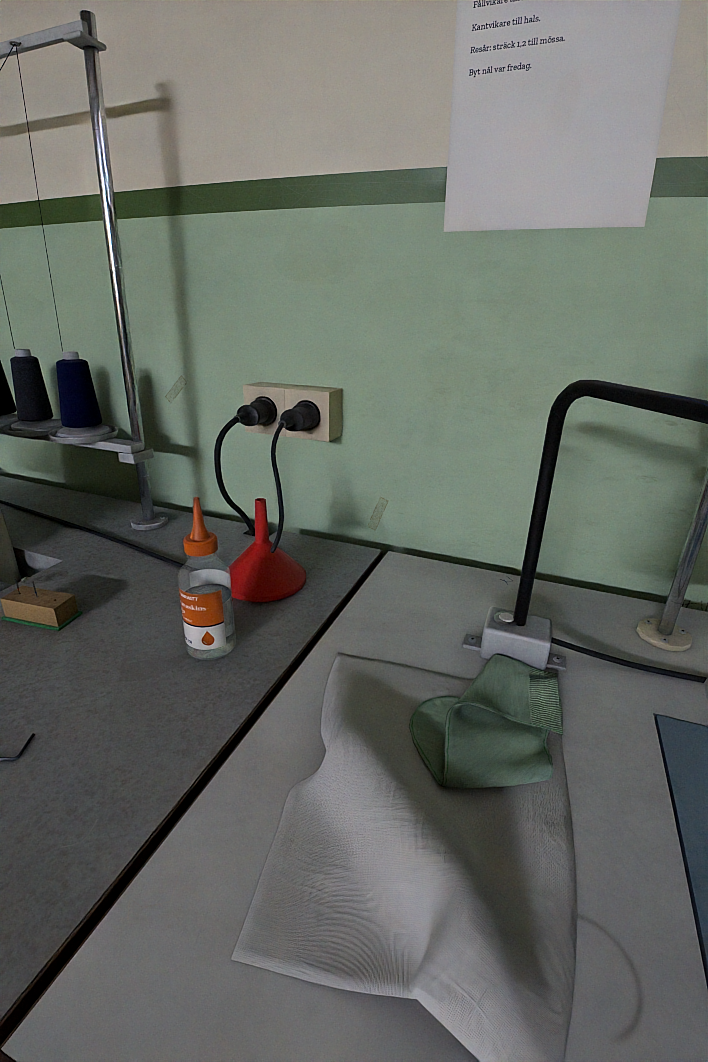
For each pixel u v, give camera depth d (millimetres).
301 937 250
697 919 262
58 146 703
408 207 571
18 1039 206
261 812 316
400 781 307
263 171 614
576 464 604
